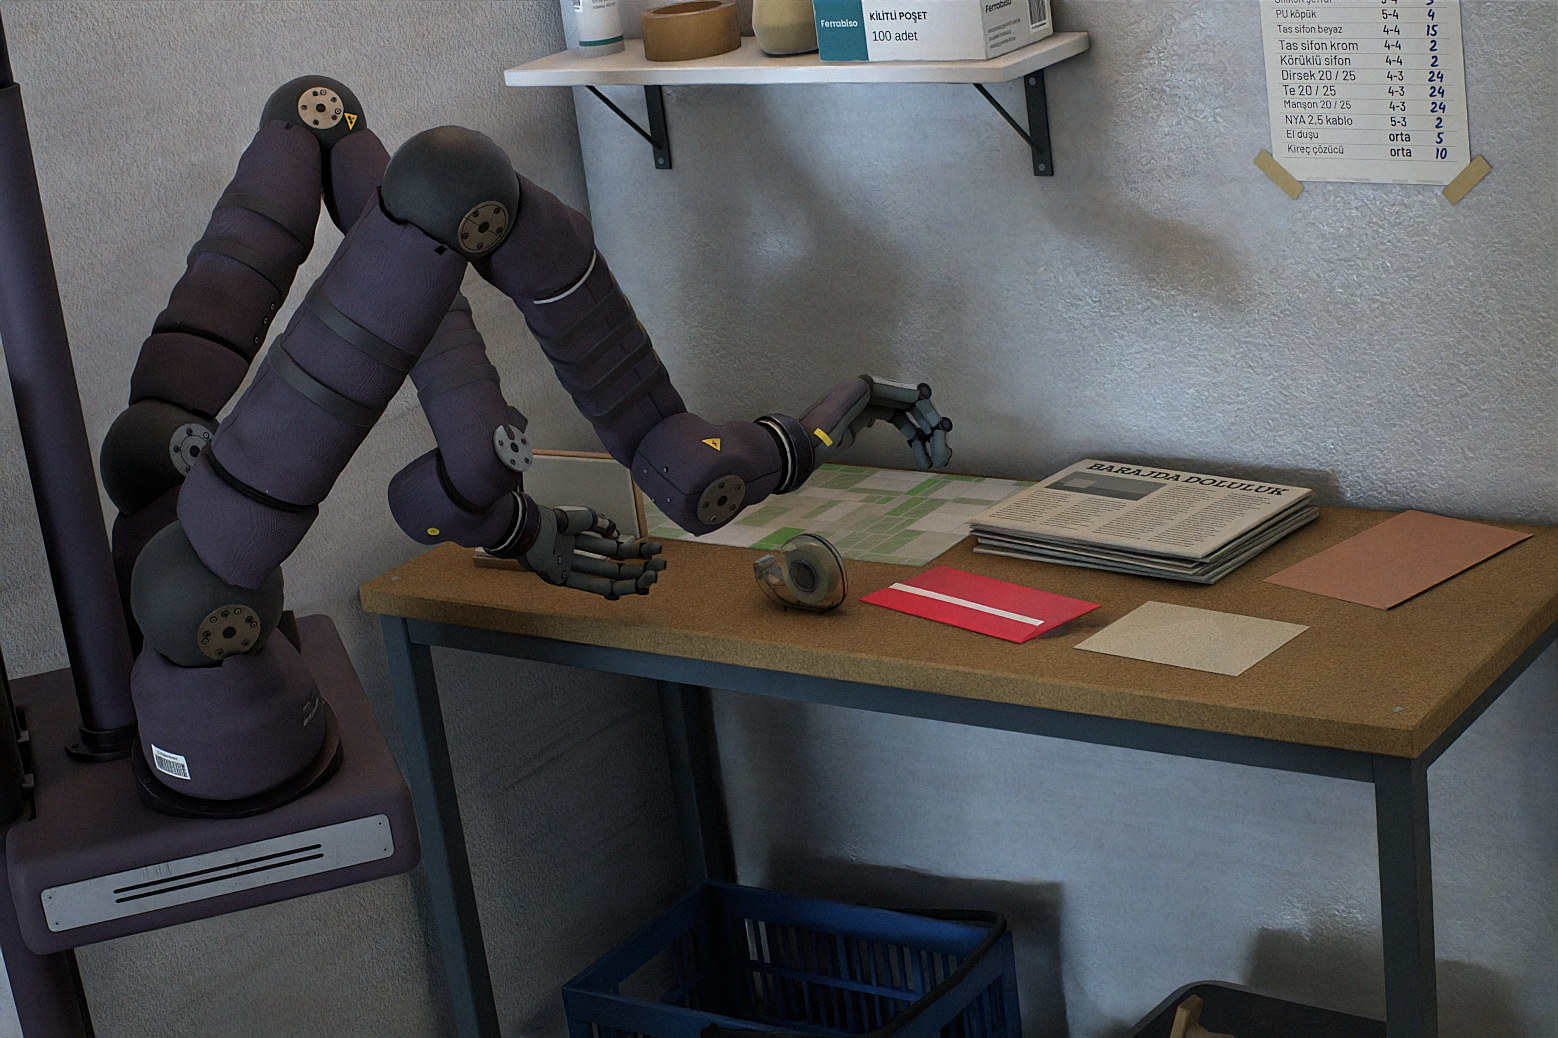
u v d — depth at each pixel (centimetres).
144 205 278.3
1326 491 289.0
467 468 255.5
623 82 302.6
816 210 314.8
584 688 340.3
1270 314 286.1
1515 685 283.4
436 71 310.6
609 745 345.0
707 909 340.6
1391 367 280.1
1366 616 258.1
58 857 213.4
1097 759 317.1
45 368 222.5
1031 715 258.4
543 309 215.1
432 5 309.1
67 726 239.3
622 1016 315.5
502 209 202.9
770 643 271.8
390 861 220.4
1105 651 258.0
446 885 312.6
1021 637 263.6
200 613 208.1
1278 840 306.4
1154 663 254.2
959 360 310.3
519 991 335.0
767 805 348.6
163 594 208.3
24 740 236.7
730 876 356.3
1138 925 321.4
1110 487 291.2
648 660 283.9
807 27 293.4
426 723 306.8
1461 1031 300.5
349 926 310.6
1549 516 275.2
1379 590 263.5
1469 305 272.9
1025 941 331.8
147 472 243.9
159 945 287.9
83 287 272.9
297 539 209.0
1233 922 313.5
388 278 202.3
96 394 275.5
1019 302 303.3
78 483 225.9
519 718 331.1
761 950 339.7
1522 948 292.7
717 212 323.0
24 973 224.3
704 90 318.3
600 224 333.6
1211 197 285.6
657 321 333.4
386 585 302.0
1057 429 305.8
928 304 310.3
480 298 319.7
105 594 229.1
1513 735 285.3
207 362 248.0
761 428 232.6
